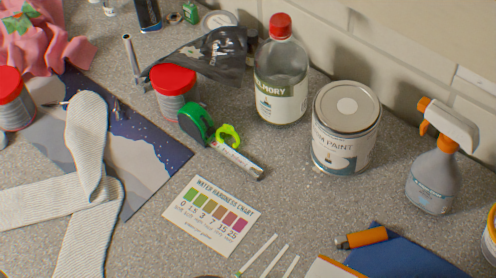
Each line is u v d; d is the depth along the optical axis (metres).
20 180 0.947
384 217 0.947
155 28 1.173
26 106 0.990
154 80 0.980
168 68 0.999
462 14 0.434
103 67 1.115
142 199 0.939
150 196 0.944
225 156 1.004
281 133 1.041
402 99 1.063
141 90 1.069
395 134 1.053
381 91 1.085
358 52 1.054
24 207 0.910
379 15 0.487
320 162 0.982
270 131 1.043
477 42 0.442
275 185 0.974
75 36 1.162
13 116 0.975
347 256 0.900
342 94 0.944
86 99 1.043
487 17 0.421
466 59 0.460
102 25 1.185
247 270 0.877
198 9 1.229
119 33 1.174
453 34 0.451
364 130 0.910
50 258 0.864
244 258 0.889
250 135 1.035
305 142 1.032
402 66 1.008
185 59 1.008
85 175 0.935
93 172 0.941
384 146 1.035
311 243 0.911
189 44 1.066
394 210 0.956
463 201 0.972
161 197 0.947
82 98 1.042
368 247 0.909
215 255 0.889
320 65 1.148
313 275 0.743
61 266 0.853
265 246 0.902
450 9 0.438
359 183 0.985
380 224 0.935
